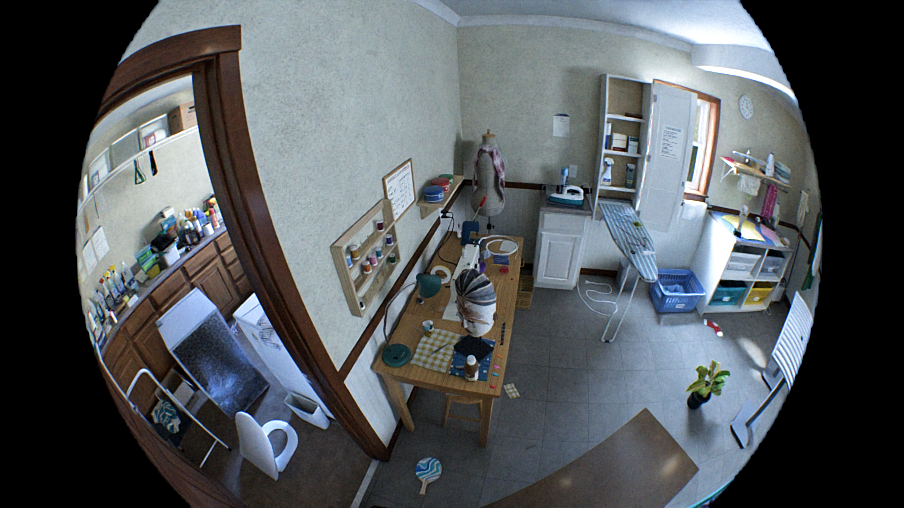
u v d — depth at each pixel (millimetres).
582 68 1953
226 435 1353
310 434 1529
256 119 567
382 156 1221
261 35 496
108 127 904
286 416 1627
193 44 309
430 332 1408
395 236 1320
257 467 1204
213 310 1395
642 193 2107
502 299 1591
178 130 1831
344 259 935
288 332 797
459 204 2670
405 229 1542
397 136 1335
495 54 2093
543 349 2132
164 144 1676
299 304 770
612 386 1729
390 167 1306
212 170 532
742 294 1891
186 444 1109
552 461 1335
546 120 2267
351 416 1060
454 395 1391
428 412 1734
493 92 2268
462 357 1267
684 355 1781
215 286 2231
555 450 1398
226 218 614
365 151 1084
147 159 1655
